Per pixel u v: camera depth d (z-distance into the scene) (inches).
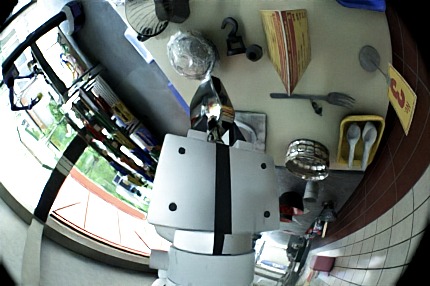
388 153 6.67
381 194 7.06
